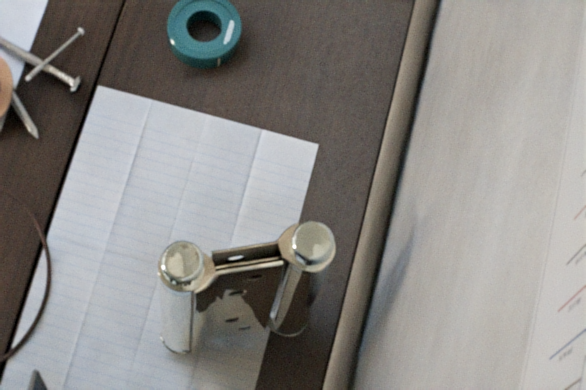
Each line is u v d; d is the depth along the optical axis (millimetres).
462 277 482
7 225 855
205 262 688
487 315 404
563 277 300
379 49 928
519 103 452
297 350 842
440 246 577
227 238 866
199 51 896
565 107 363
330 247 685
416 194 762
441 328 502
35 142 879
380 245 943
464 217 521
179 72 907
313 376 837
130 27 917
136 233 861
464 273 479
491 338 386
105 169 876
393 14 940
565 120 358
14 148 876
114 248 856
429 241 627
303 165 890
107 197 868
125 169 877
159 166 880
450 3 872
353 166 893
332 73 918
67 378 821
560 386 274
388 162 1102
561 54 390
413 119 942
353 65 922
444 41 843
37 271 845
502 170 452
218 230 867
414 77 1050
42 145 878
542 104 403
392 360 650
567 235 308
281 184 883
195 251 677
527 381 309
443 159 661
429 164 730
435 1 1030
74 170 873
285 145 894
